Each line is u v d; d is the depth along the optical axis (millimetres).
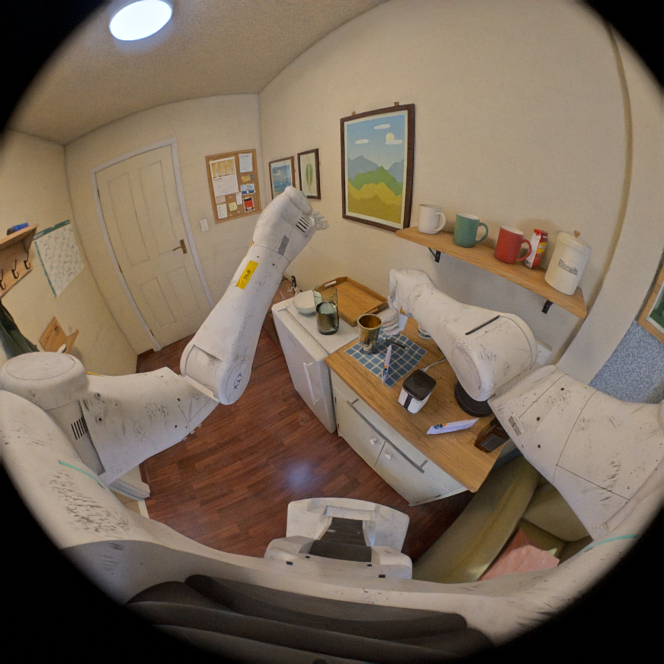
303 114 1103
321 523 451
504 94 341
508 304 644
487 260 523
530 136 360
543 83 218
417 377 587
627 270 232
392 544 476
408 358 792
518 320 206
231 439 1196
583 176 281
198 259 1855
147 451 111
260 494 894
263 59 807
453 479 449
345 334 949
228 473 976
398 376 723
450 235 705
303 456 1150
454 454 462
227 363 262
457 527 525
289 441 1237
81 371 73
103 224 1027
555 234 429
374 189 948
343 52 646
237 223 1992
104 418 77
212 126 1346
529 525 329
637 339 218
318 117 1018
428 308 355
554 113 255
